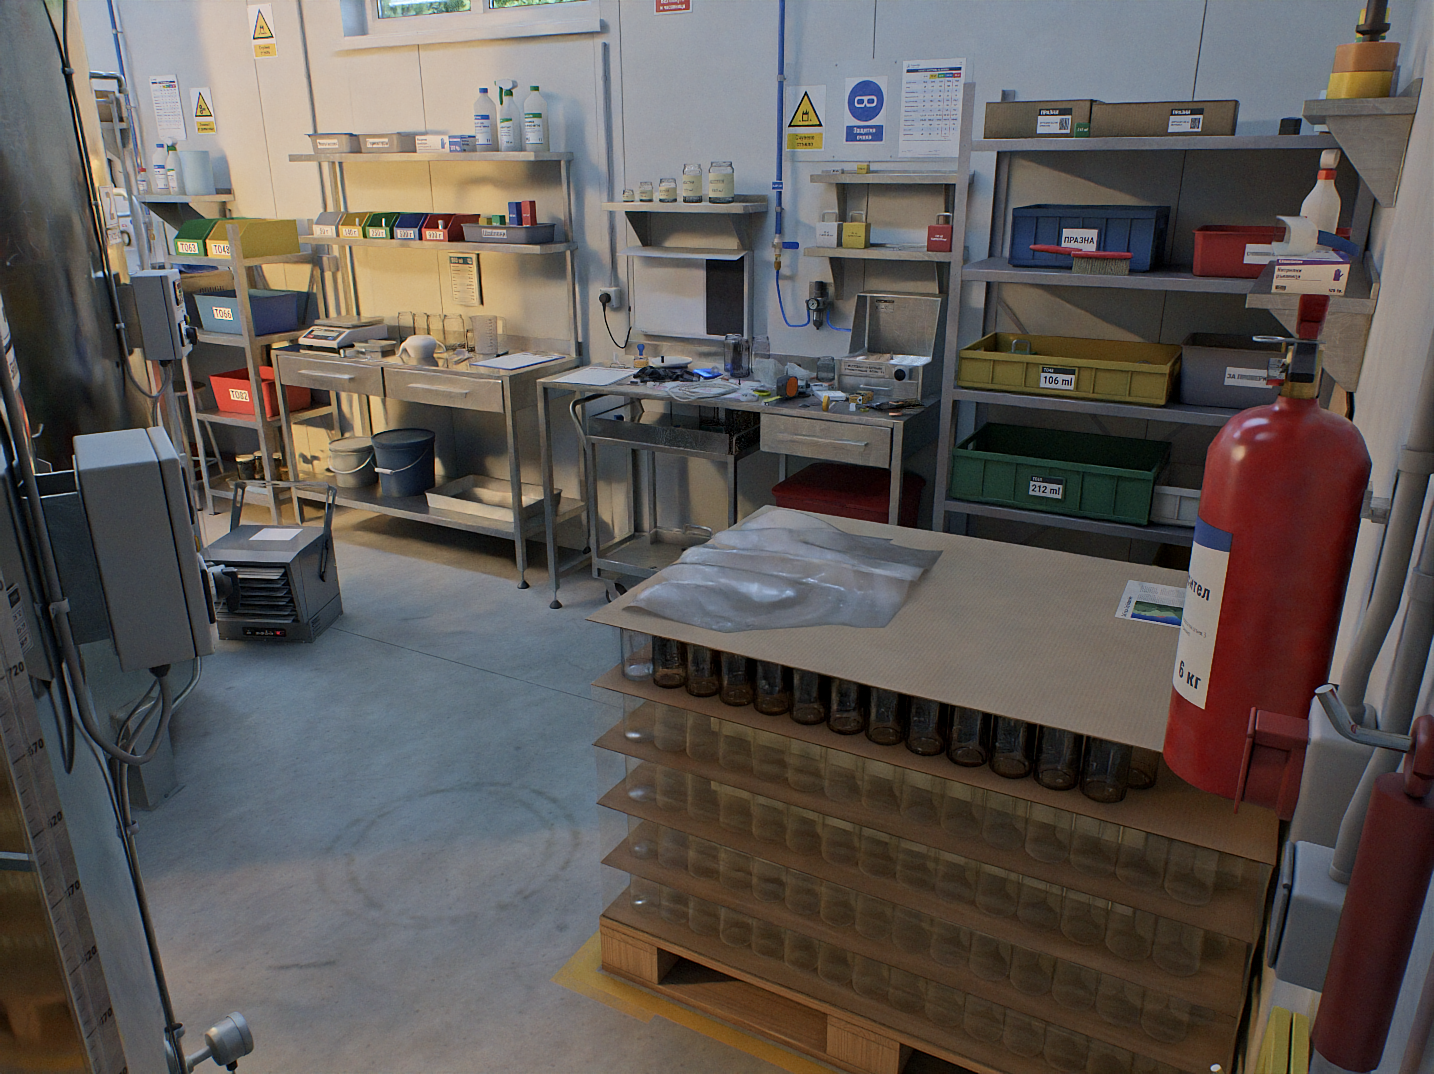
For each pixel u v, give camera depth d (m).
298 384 4.649
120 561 1.067
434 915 2.483
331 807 2.900
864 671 1.805
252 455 5.252
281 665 3.715
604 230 4.231
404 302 4.865
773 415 3.439
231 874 2.631
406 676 3.630
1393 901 0.460
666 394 3.619
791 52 3.651
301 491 4.860
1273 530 1.047
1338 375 2.123
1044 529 3.728
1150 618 2.000
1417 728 0.447
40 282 2.463
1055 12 3.224
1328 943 0.720
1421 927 0.525
